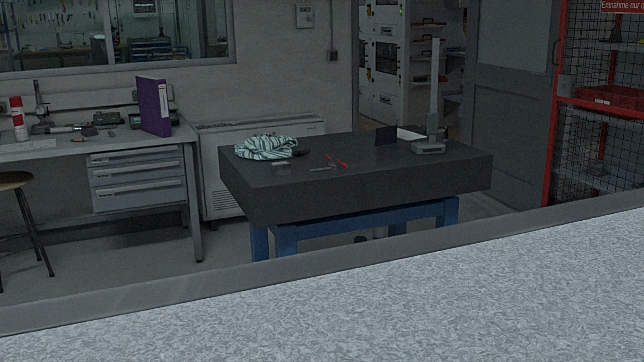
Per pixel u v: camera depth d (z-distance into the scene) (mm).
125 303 139
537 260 158
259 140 2193
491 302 137
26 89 3205
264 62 3699
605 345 117
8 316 133
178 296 142
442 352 117
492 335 123
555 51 3366
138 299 140
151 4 9635
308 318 132
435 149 2179
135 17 9602
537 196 3701
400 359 115
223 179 2344
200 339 124
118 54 9107
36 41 9173
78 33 9252
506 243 170
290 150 2263
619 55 3149
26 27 9039
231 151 2293
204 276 152
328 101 3955
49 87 3250
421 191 2088
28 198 3386
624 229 178
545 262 157
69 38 9355
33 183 3372
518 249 165
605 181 2992
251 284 147
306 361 116
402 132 2550
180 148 2999
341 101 3993
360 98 7421
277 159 2159
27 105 3188
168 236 3630
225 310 136
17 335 126
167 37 9373
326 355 117
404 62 6016
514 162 3916
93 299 141
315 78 3867
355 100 4010
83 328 128
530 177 3768
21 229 3358
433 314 132
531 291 141
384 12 6451
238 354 118
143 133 3029
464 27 8856
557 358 114
